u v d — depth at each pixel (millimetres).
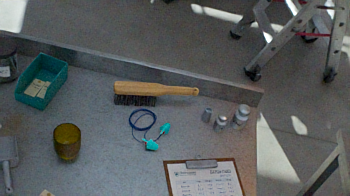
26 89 1328
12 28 2799
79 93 1367
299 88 2953
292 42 3295
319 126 2745
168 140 1312
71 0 3112
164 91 1352
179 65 2868
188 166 1243
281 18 3487
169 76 1417
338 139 1547
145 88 1343
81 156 1214
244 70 2878
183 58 2923
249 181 1268
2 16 2858
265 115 2716
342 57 3299
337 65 2980
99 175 1185
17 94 1274
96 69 1436
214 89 1436
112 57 1390
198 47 3031
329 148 2634
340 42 2795
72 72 1421
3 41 1274
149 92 1338
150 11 3202
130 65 1402
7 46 1263
